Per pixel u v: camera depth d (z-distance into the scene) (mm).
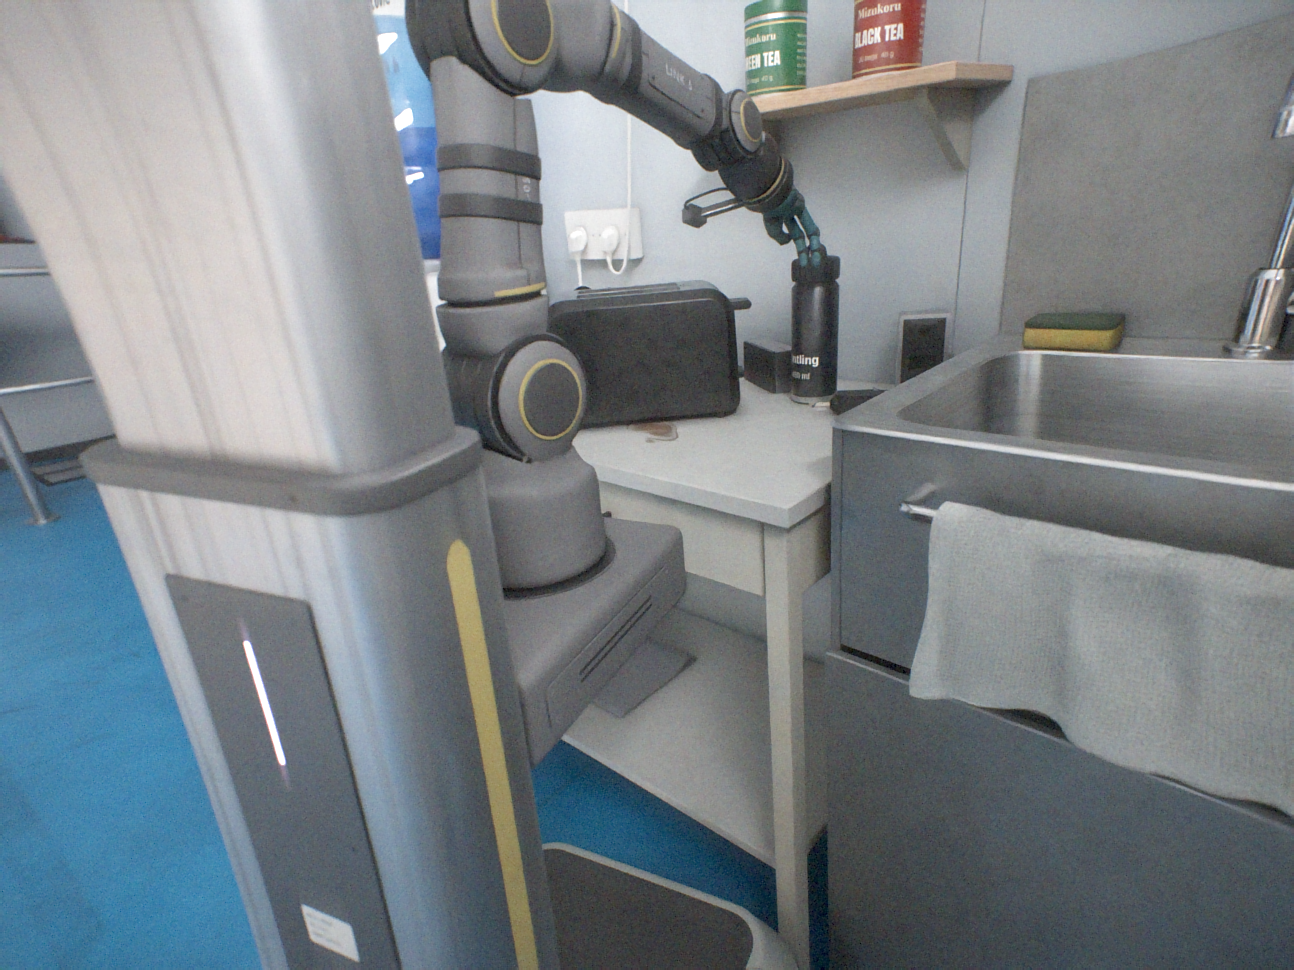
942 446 703
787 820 967
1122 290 963
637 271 1476
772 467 892
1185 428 880
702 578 1633
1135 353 902
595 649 621
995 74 935
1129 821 690
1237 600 531
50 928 1365
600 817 1441
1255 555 579
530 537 637
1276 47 833
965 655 676
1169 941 706
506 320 593
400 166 394
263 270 366
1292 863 623
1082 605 597
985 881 813
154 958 1279
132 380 441
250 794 523
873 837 898
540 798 1498
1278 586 517
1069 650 612
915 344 1069
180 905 1361
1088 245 971
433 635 426
